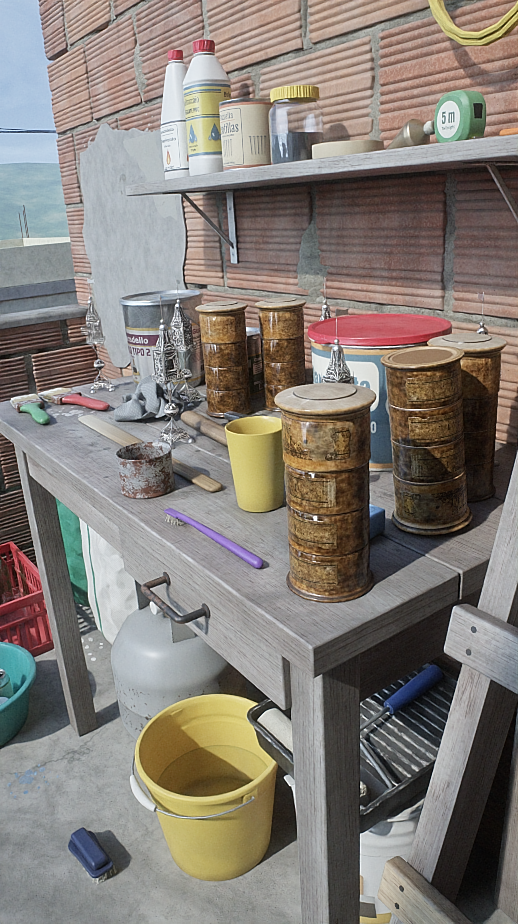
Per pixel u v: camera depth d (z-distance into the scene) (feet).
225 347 3.928
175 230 5.537
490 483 2.815
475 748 2.079
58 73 6.709
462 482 2.486
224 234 4.860
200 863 4.168
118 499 3.029
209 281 5.347
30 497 4.785
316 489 2.034
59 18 6.386
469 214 3.272
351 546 2.110
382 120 3.547
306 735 2.366
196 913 4.047
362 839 3.380
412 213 3.551
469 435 2.692
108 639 6.532
